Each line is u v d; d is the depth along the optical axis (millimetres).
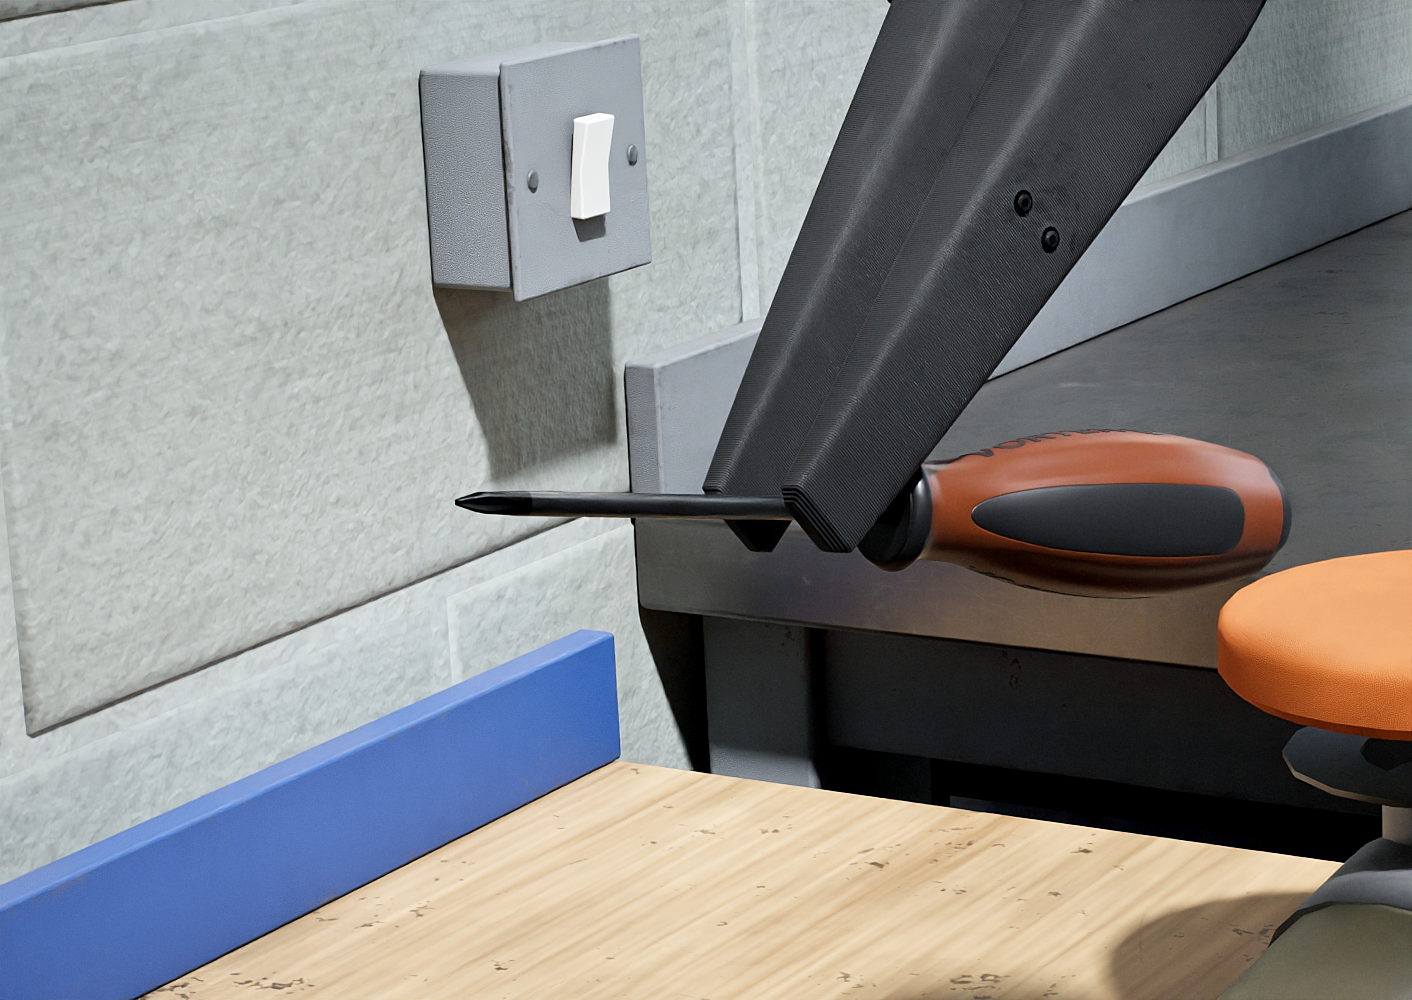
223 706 1254
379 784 1278
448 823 1314
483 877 1279
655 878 1269
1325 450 1498
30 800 1176
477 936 1221
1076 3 550
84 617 1190
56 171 1164
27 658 1170
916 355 530
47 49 1158
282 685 1280
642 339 1455
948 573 1382
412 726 1292
